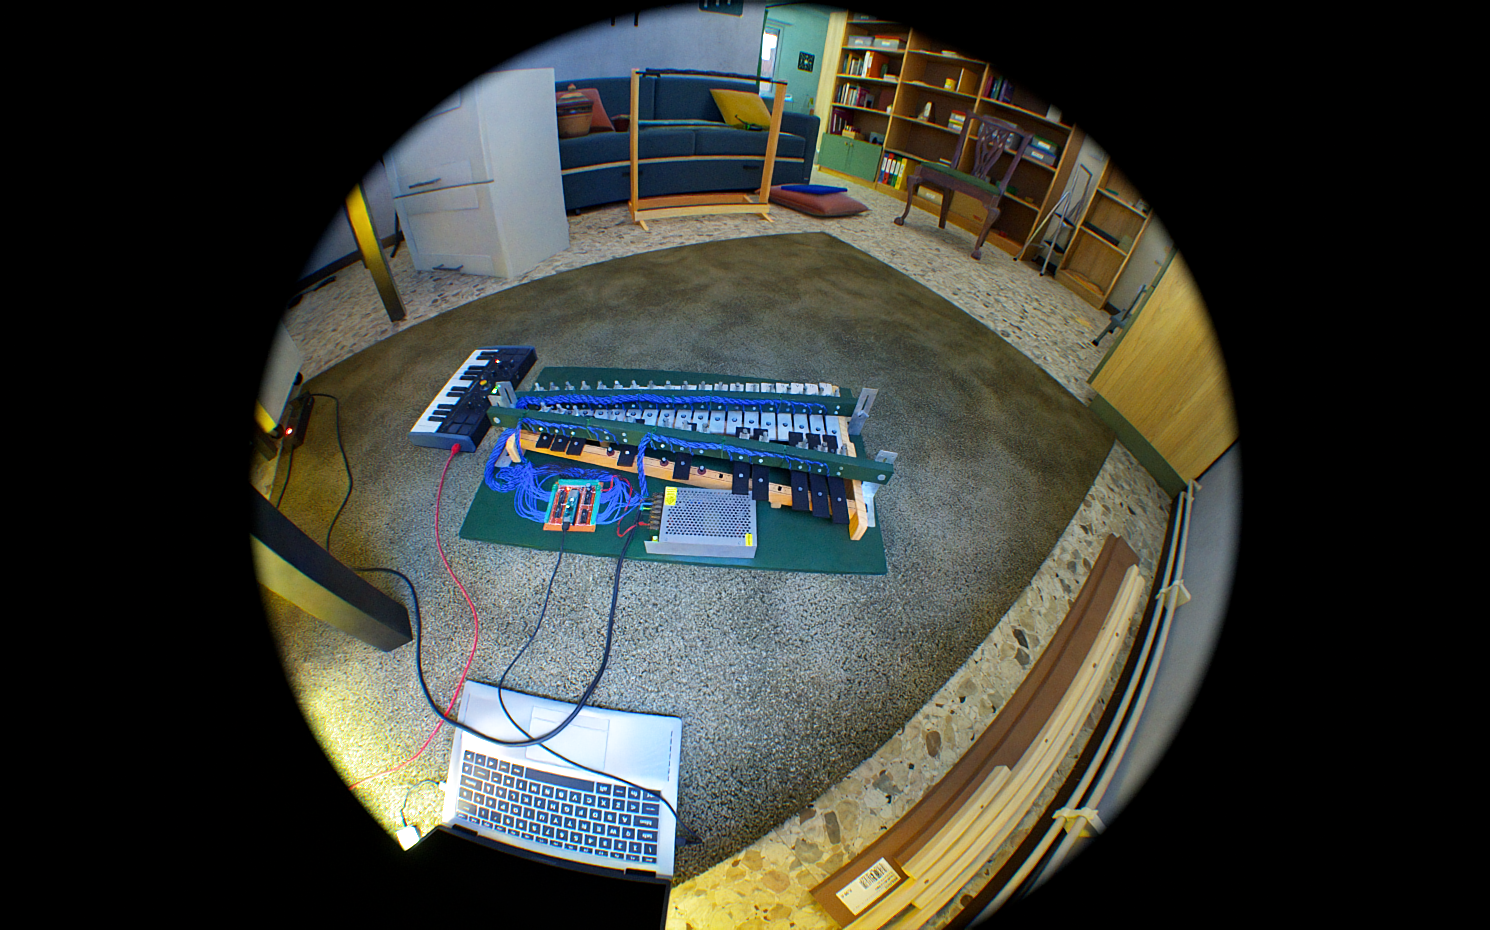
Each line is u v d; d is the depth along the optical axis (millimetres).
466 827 309
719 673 502
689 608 554
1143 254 1600
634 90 1027
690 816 381
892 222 2124
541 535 575
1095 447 918
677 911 307
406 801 310
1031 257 2340
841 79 2477
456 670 444
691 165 1773
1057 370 1192
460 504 605
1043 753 397
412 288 1162
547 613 521
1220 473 627
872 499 680
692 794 400
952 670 523
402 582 502
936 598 596
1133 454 950
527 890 241
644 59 1569
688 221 1632
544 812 348
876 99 2550
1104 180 1487
